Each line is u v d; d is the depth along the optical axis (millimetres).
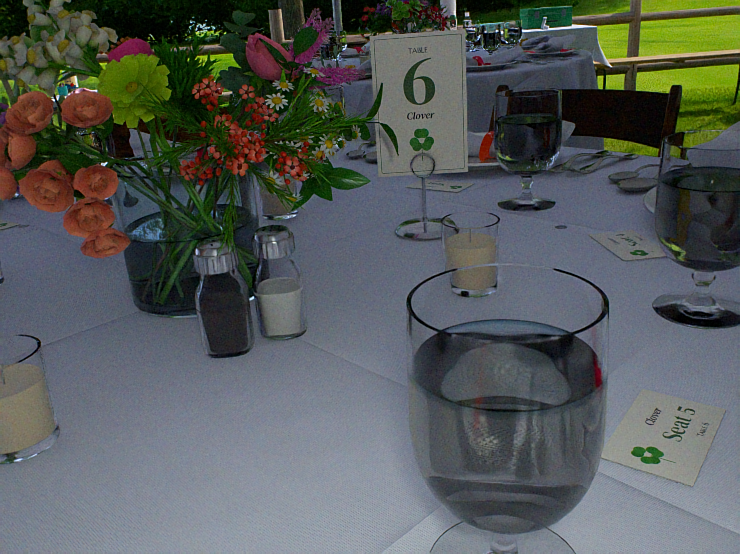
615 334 534
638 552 328
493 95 2403
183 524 368
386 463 404
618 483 374
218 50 5904
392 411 455
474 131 2447
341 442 427
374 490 383
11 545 362
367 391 481
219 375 517
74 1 28377
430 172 778
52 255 817
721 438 404
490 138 1094
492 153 1086
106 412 479
